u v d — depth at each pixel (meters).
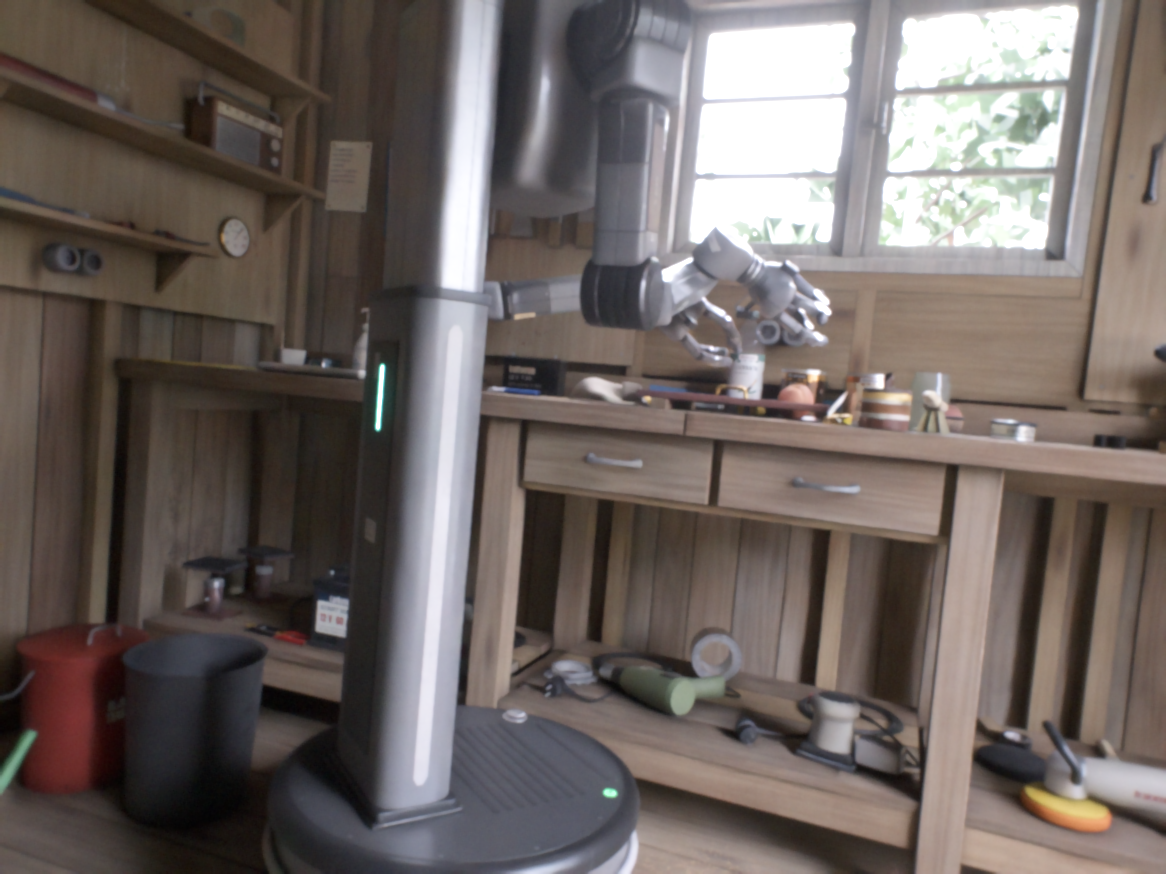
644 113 1.149
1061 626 1.974
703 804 1.939
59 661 1.719
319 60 2.696
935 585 1.977
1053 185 2.002
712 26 2.271
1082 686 1.991
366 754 1.270
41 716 1.740
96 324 2.150
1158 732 1.955
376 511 1.279
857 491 1.563
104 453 2.175
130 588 2.205
